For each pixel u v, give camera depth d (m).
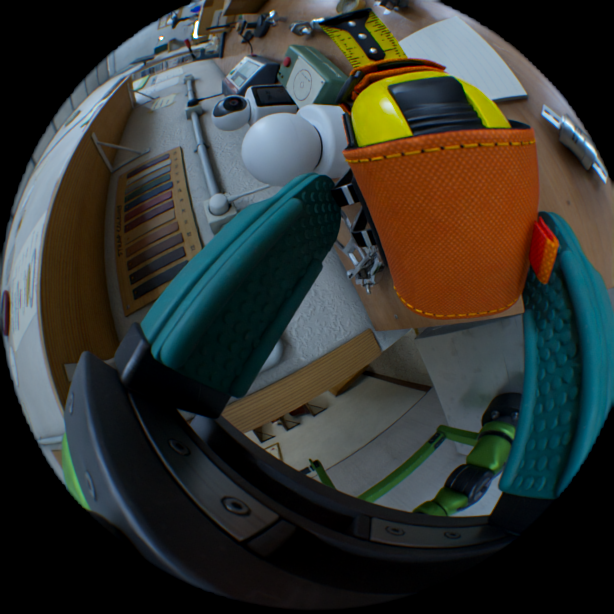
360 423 1.523
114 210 0.265
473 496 0.129
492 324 0.293
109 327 0.218
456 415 0.448
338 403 2.093
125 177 0.276
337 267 0.391
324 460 1.202
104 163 0.214
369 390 2.055
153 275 0.278
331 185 0.062
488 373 0.321
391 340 0.394
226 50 0.305
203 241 0.325
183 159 0.339
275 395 0.301
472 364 0.364
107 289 0.243
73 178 0.102
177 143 0.340
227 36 0.222
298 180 0.054
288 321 0.055
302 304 0.356
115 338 0.227
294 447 1.525
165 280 0.283
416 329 1.449
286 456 1.410
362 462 0.981
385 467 0.846
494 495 0.239
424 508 0.155
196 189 0.337
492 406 0.280
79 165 0.109
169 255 0.292
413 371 1.665
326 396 2.422
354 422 1.581
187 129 0.356
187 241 0.309
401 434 1.078
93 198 0.193
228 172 0.366
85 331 0.146
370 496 0.307
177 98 0.366
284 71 0.161
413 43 0.051
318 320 0.359
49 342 0.060
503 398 0.265
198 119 0.354
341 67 0.138
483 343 0.324
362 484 0.780
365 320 0.386
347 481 0.851
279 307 0.054
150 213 0.290
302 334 0.345
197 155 0.352
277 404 0.298
